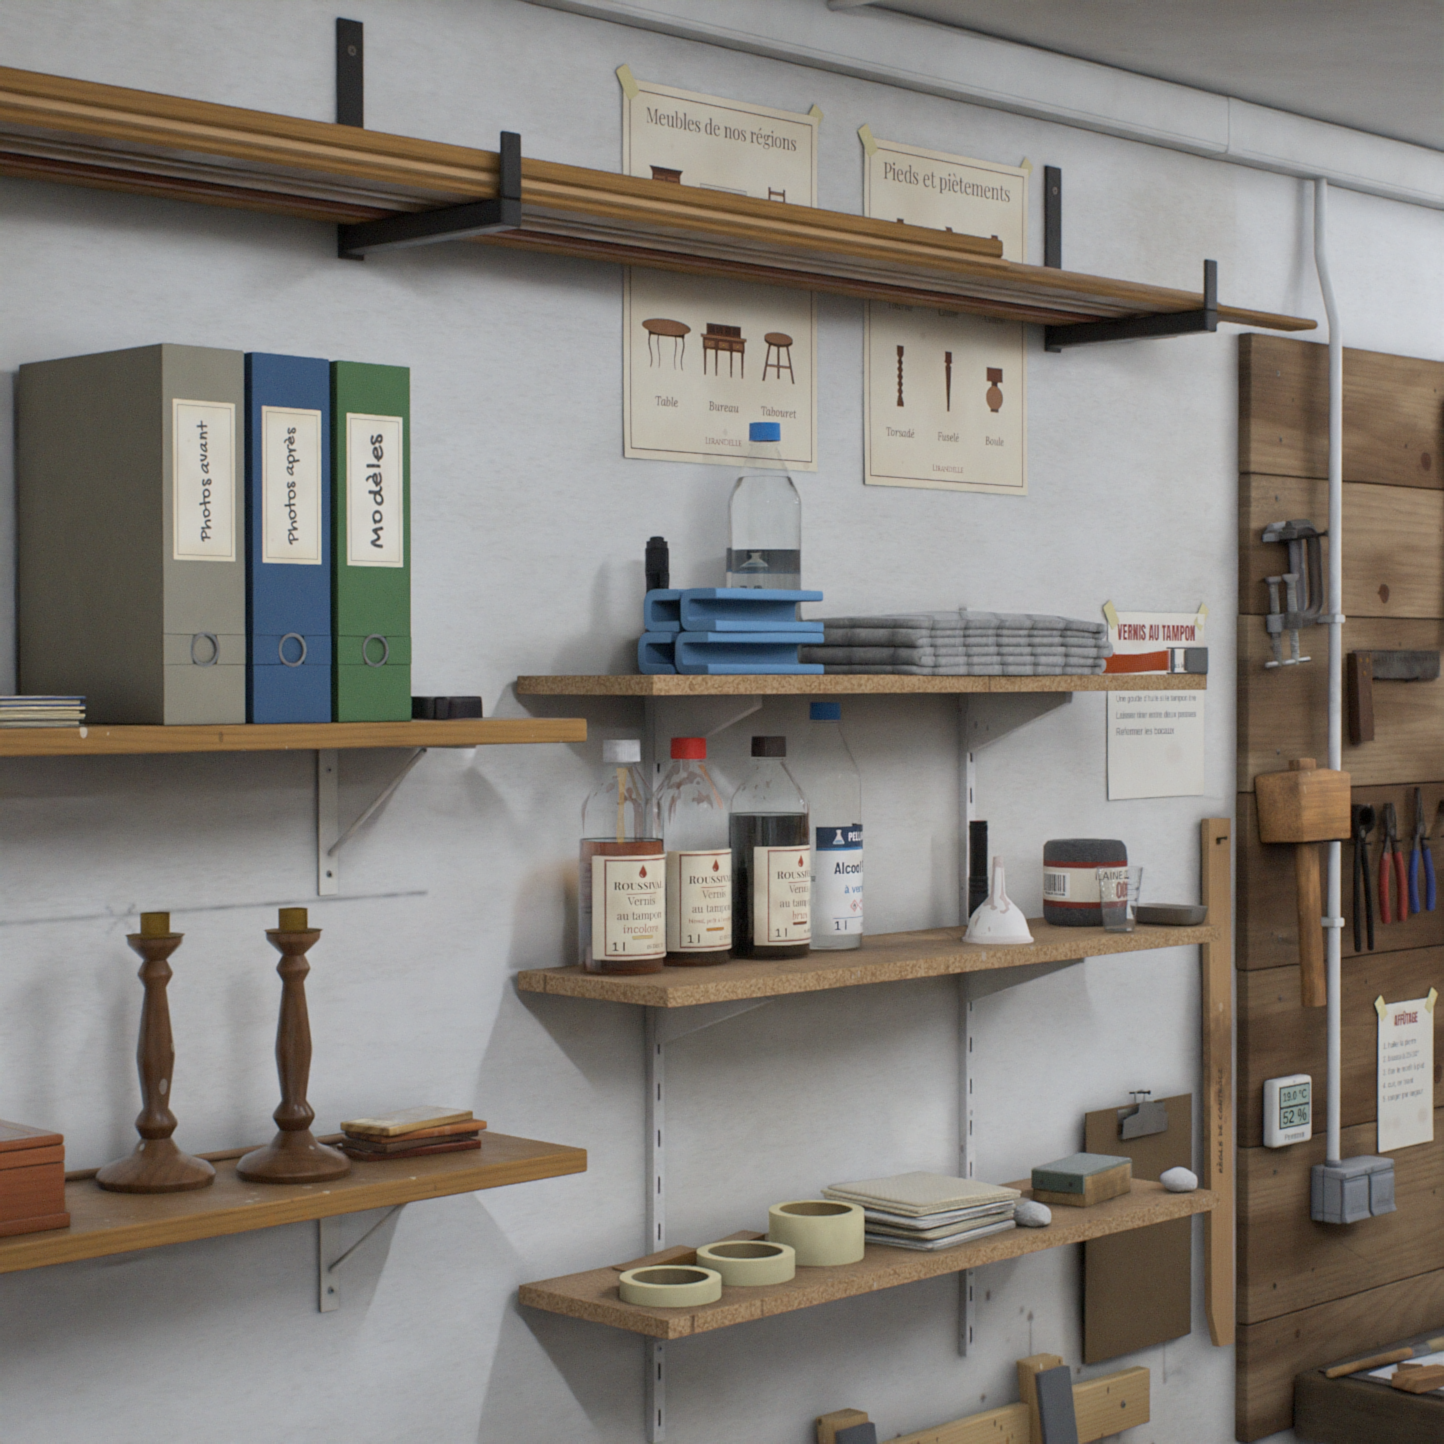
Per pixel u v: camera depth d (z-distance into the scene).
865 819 3.193
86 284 2.449
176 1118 2.396
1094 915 3.273
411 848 2.717
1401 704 3.982
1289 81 3.538
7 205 2.392
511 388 2.802
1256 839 3.722
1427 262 4.059
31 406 2.370
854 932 2.996
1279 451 3.752
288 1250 2.617
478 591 2.775
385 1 2.682
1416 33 3.273
